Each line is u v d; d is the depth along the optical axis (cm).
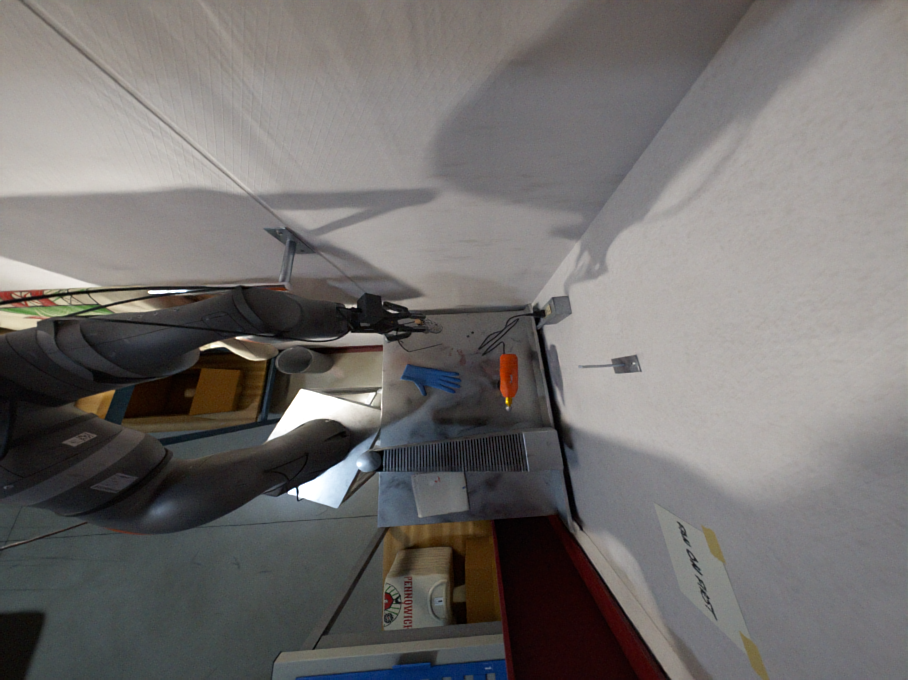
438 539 125.5
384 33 21.3
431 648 61.9
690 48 23.4
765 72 20.4
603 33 22.1
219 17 19.9
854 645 18.2
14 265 52.8
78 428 34.7
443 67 23.8
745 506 24.9
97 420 37.2
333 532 142.1
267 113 26.9
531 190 39.8
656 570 38.9
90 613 129.3
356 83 24.7
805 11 17.8
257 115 27.0
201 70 23.1
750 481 24.2
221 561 137.1
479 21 20.9
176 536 140.6
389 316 52.2
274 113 26.9
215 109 26.3
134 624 128.1
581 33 22.0
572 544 70.7
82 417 35.7
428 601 102.5
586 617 55.1
